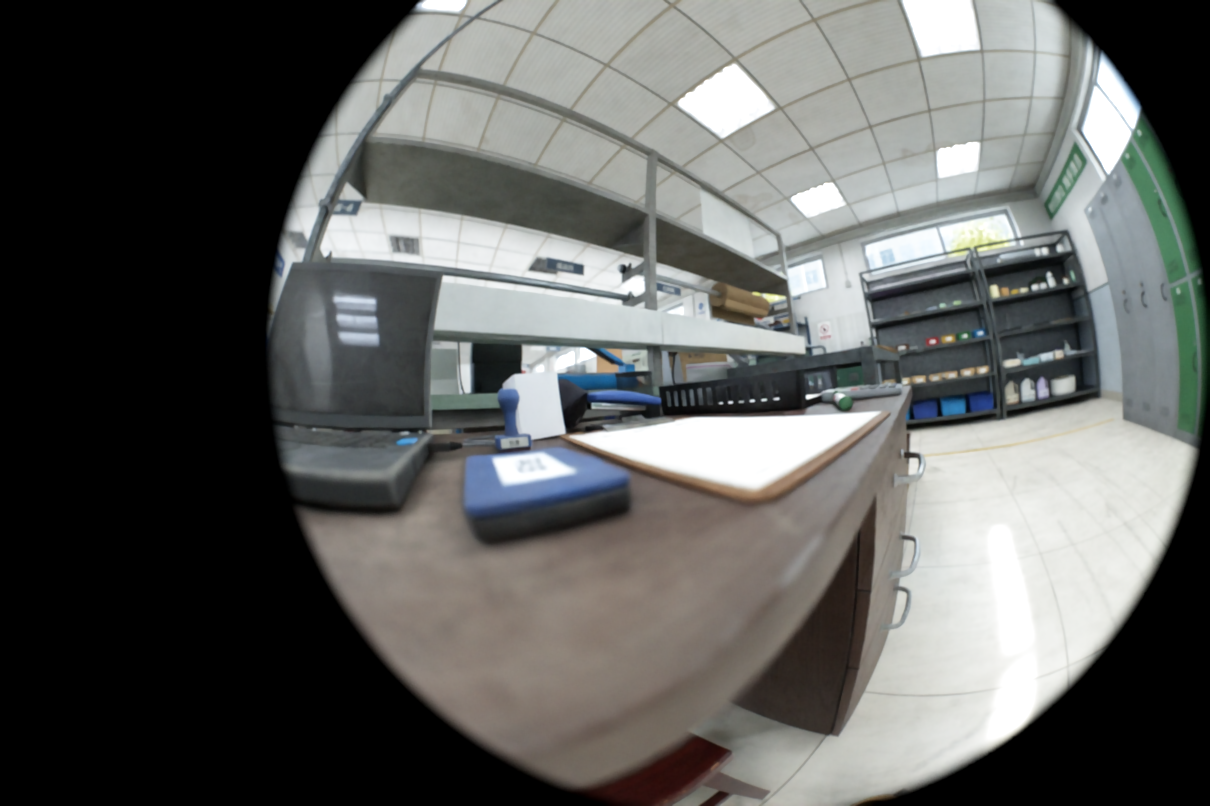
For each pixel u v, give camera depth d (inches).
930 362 125.21
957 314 116.80
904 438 20.21
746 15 34.67
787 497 4.30
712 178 101.43
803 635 10.10
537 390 12.25
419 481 3.57
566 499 3.33
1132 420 23.21
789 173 101.68
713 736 8.32
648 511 4.11
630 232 38.43
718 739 7.94
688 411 23.43
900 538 16.44
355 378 4.18
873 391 17.82
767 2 30.60
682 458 7.19
